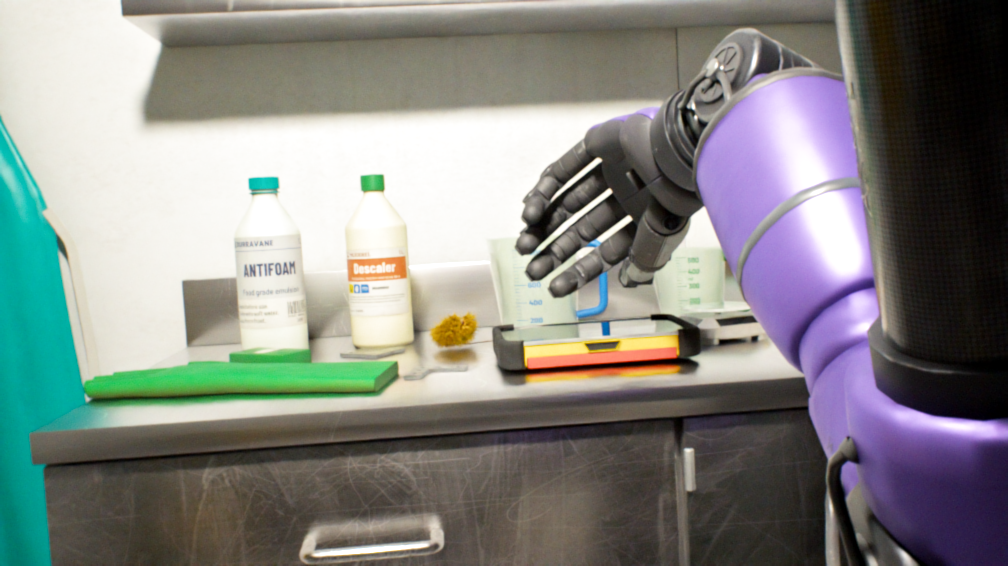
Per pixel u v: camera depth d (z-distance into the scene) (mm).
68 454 858
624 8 1319
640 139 846
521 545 914
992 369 333
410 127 1461
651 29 1485
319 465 892
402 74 1455
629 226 1018
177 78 1425
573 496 915
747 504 932
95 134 1420
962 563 351
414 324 1458
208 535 886
